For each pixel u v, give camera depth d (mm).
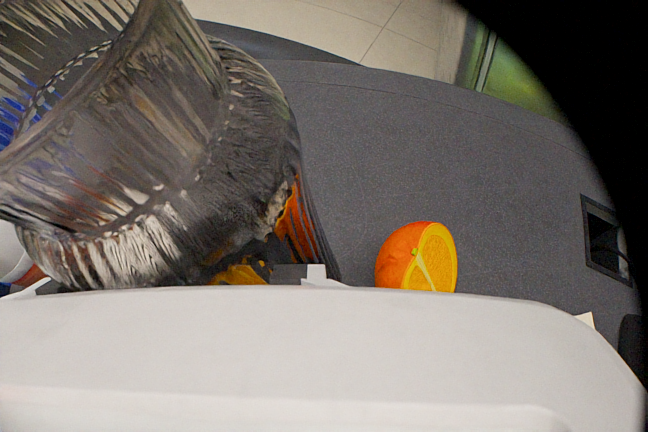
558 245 211
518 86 514
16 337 64
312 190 290
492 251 238
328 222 287
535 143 208
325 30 1161
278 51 1242
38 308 75
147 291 73
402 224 265
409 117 254
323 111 282
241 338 53
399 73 254
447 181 248
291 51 1223
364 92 267
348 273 283
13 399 51
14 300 83
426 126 249
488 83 581
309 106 286
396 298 59
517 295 231
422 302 56
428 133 250
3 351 60
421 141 253
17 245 257
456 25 516
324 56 1176
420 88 247
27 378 51
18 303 80
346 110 274
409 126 255
